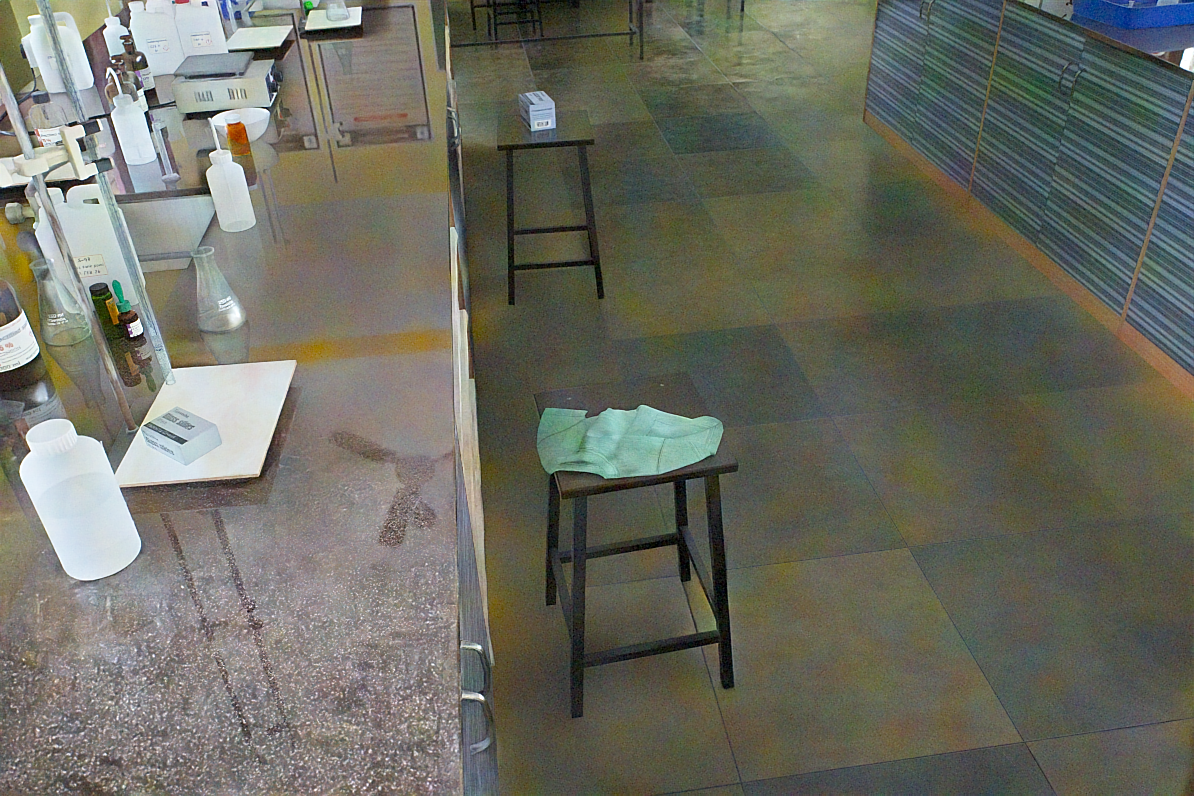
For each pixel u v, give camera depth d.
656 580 2.424
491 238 4.189
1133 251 3.174
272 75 2.886
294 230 2.082
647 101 5.740
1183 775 1.917
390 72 3.115
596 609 2.350
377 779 0.949
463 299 2.921
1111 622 2.253
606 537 2.564
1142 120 3.064
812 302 3.598
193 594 1.173
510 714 2.102
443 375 1.568
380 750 0.977
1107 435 2.850
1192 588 2.332
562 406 1.981
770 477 2.747
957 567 2.421
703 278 3.795
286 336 1.696
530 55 6.727
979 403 3.012
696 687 2.143
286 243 2.027
